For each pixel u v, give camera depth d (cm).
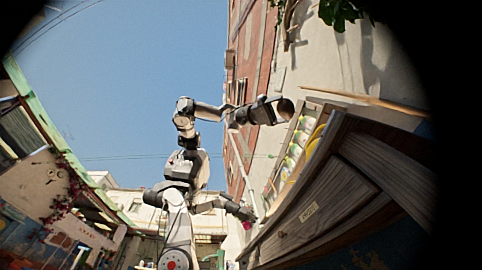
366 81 34.6
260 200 192.7
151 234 550.1
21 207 124.9
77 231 244.1
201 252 579.1
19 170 124.4
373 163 13.6
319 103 68.9
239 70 312.4
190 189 69.3
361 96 36.9
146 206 809.0
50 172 185.6
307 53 68.0
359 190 15.2
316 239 26.3
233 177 477.6
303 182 29.5
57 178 202.5
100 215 489.8
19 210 113.2
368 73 32.5
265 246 54.1
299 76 84.0
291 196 34.9
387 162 11.3
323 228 22.9
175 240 44.3
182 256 36.3
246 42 217.8
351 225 17.2
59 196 202.3
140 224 698.1
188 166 73.1
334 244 37.6
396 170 10.0
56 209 192.6
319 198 25.2
